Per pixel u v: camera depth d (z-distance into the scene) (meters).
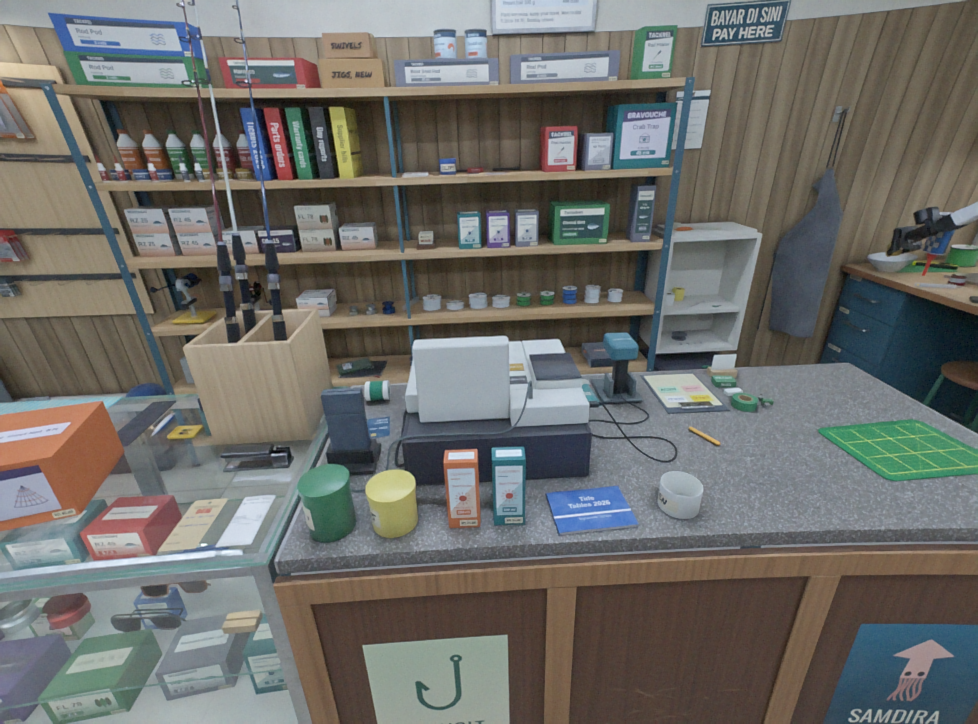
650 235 2.313
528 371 1.043
